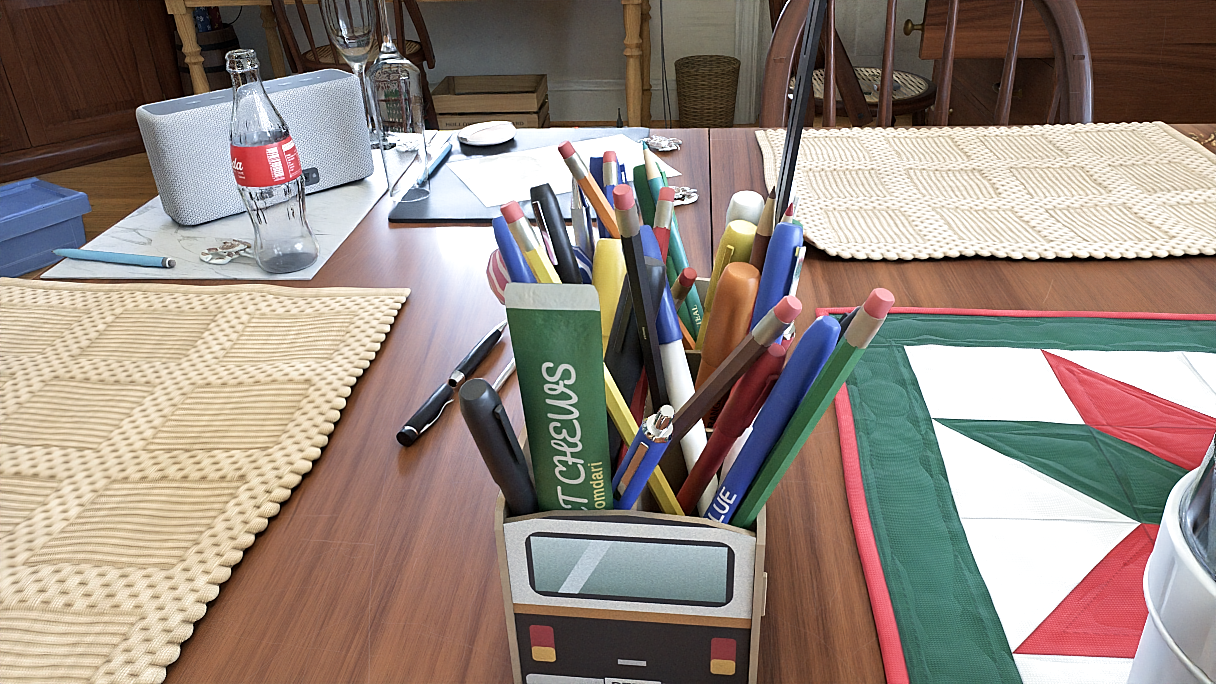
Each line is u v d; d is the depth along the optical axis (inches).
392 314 26.45
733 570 12.57
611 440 14.40
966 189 33.80
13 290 28.82
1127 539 17.43
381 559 17.83
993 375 22.63
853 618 16.08
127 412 22.63
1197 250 28.31
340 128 35.56
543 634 13.66
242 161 27.60
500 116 131.26
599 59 141.44
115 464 20.62
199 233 32.92
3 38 125.48
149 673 15.23
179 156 31.88
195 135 31.99
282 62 141.55
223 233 32.84
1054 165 35.74
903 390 22.24
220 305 27.36
